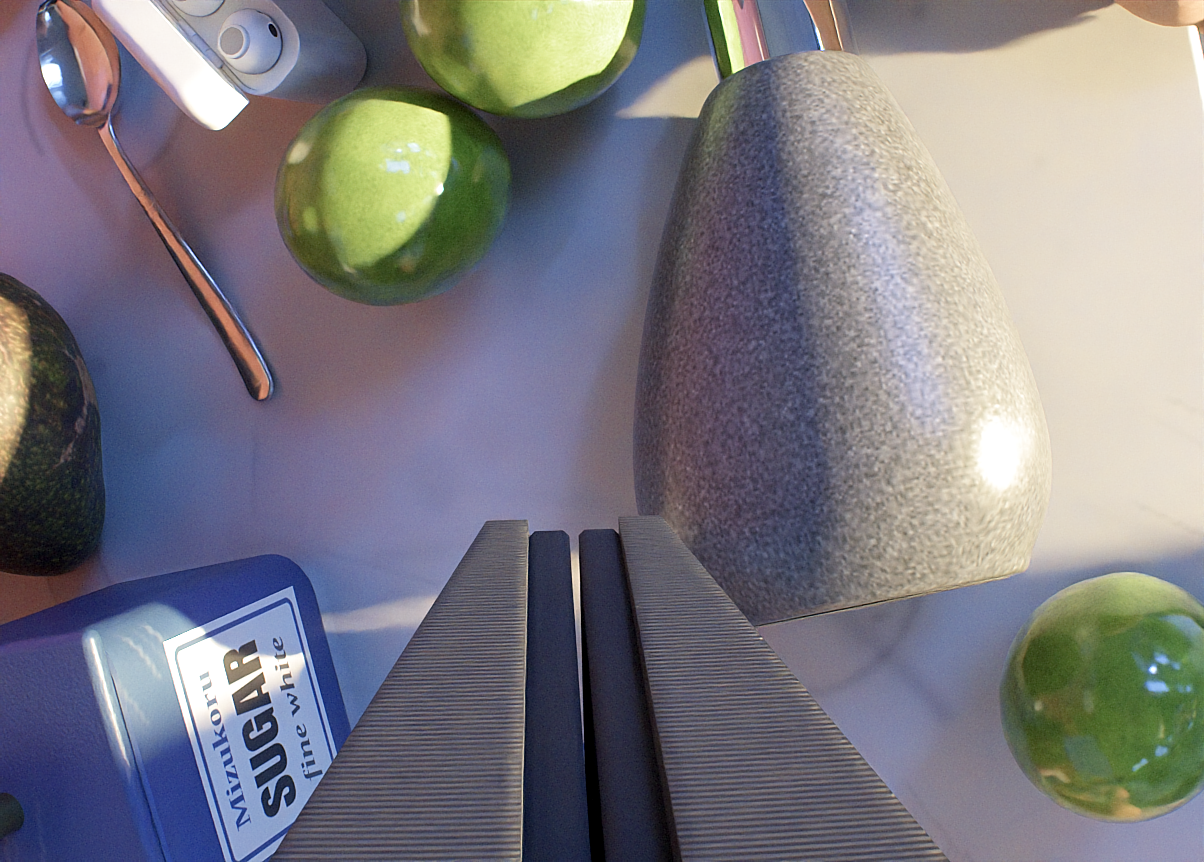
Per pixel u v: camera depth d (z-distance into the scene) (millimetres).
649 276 366
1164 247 323
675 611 58
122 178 415
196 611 354
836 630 360
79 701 313
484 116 375
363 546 402
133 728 318
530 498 384
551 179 371
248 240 403
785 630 365
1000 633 347
